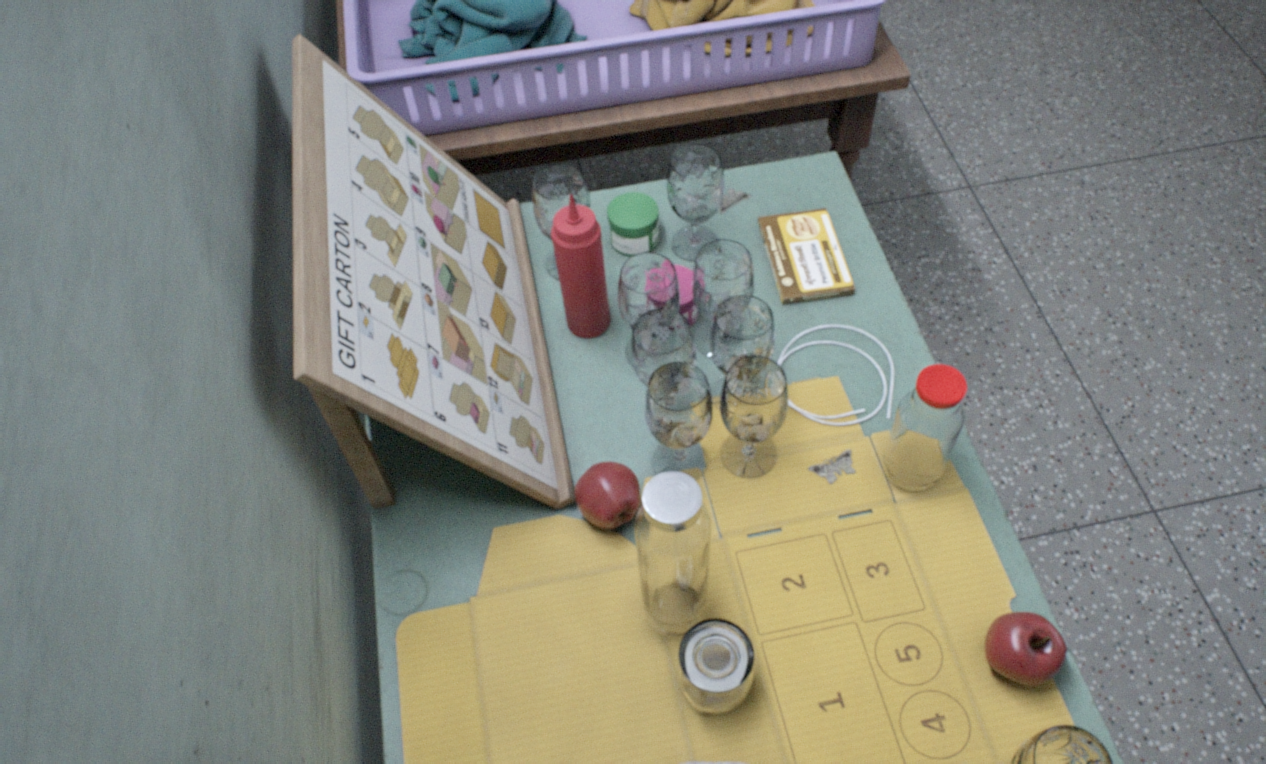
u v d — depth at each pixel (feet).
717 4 4.421
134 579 1.713
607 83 4.491
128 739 1.589
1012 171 7.890
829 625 3.149
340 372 2.686
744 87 4.482
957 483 3.431
